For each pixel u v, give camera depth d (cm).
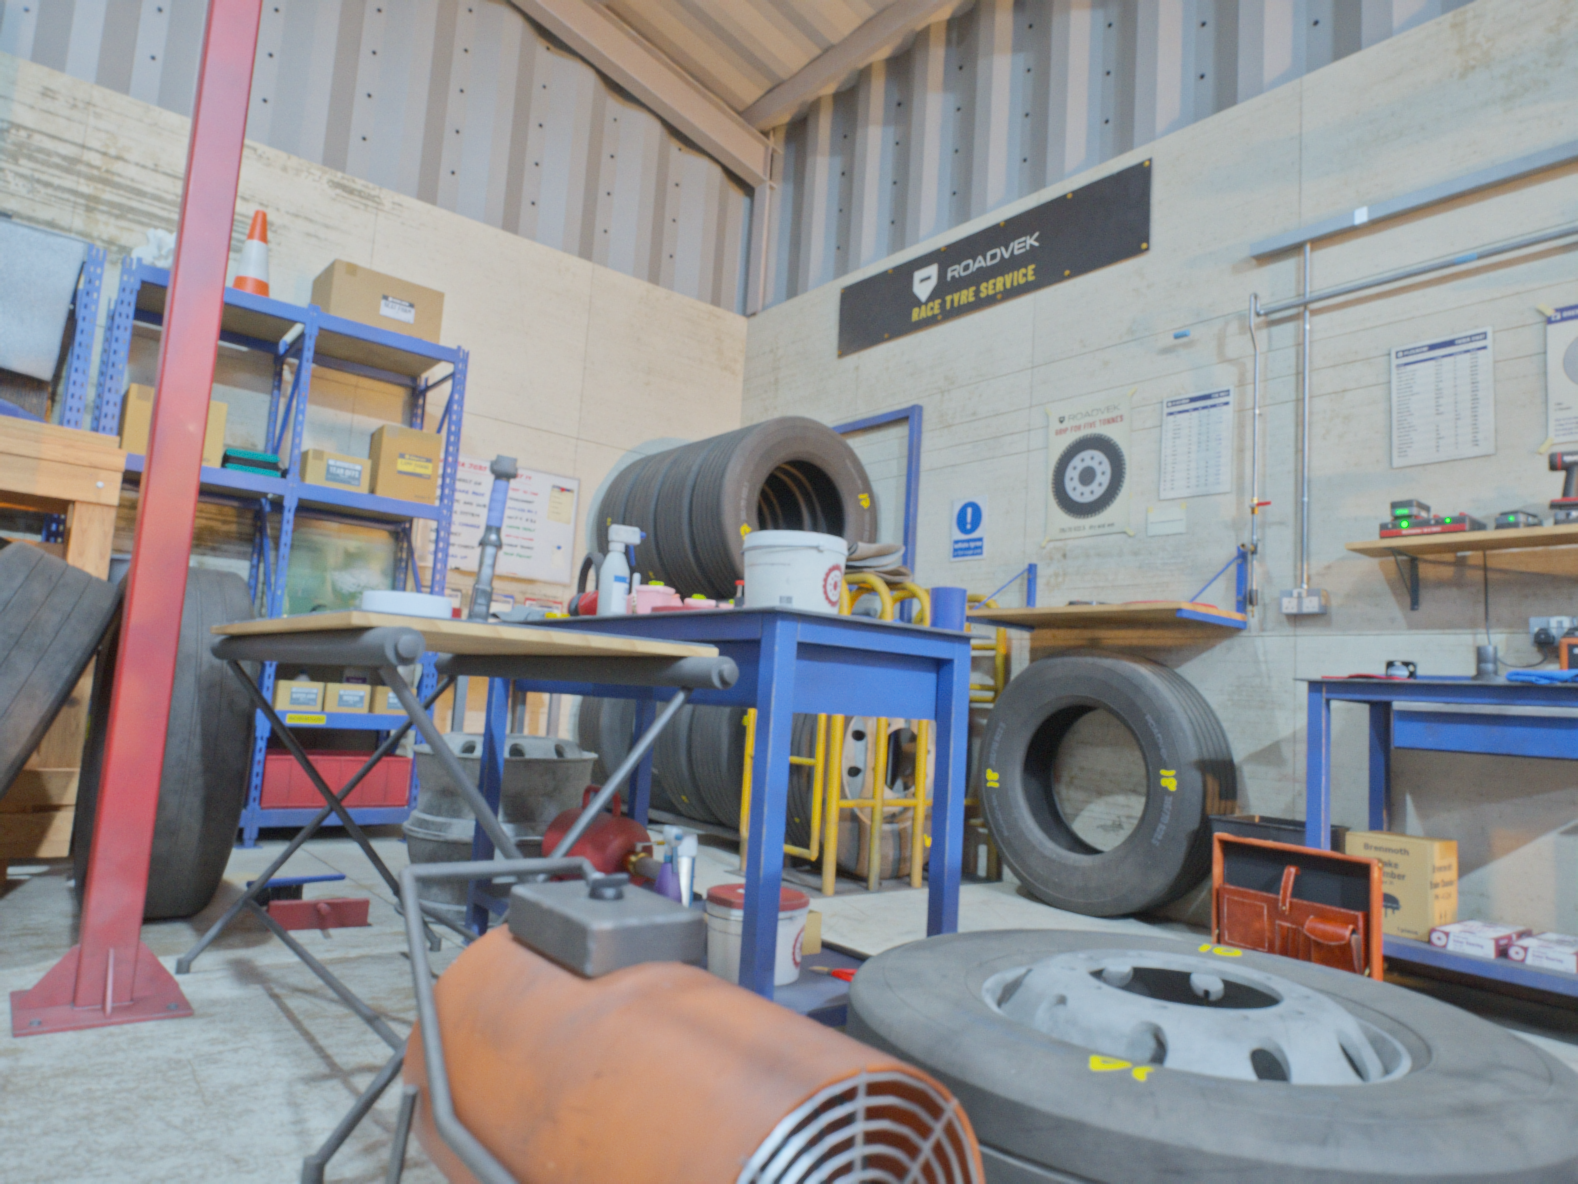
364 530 503.1
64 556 362.9
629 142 619.7
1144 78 442.5
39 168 426.3
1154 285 421.9
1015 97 510.6
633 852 261.2
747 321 659.9
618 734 540.9
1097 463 432.7
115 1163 145.5
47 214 427.4
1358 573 345.0
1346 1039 137.2
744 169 649.2
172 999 214.4
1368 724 337.0
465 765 305.5
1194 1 436.8
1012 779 410.9
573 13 577.6
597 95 604.6
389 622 152.1
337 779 432.4
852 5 564.5
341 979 240.2
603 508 564.9
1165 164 424.7
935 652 212.3
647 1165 75.4
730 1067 79.5
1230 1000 172.0
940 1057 125.1
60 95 432.1
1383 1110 111.3
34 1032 192.0
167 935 268.9
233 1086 174.8
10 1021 198.8
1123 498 420.7
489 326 548.5
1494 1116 112.2
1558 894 291.9
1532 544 299.5
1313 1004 145.4
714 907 204.8
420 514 455.9
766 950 181.2
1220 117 407.1
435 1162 106.0
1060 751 430.8
